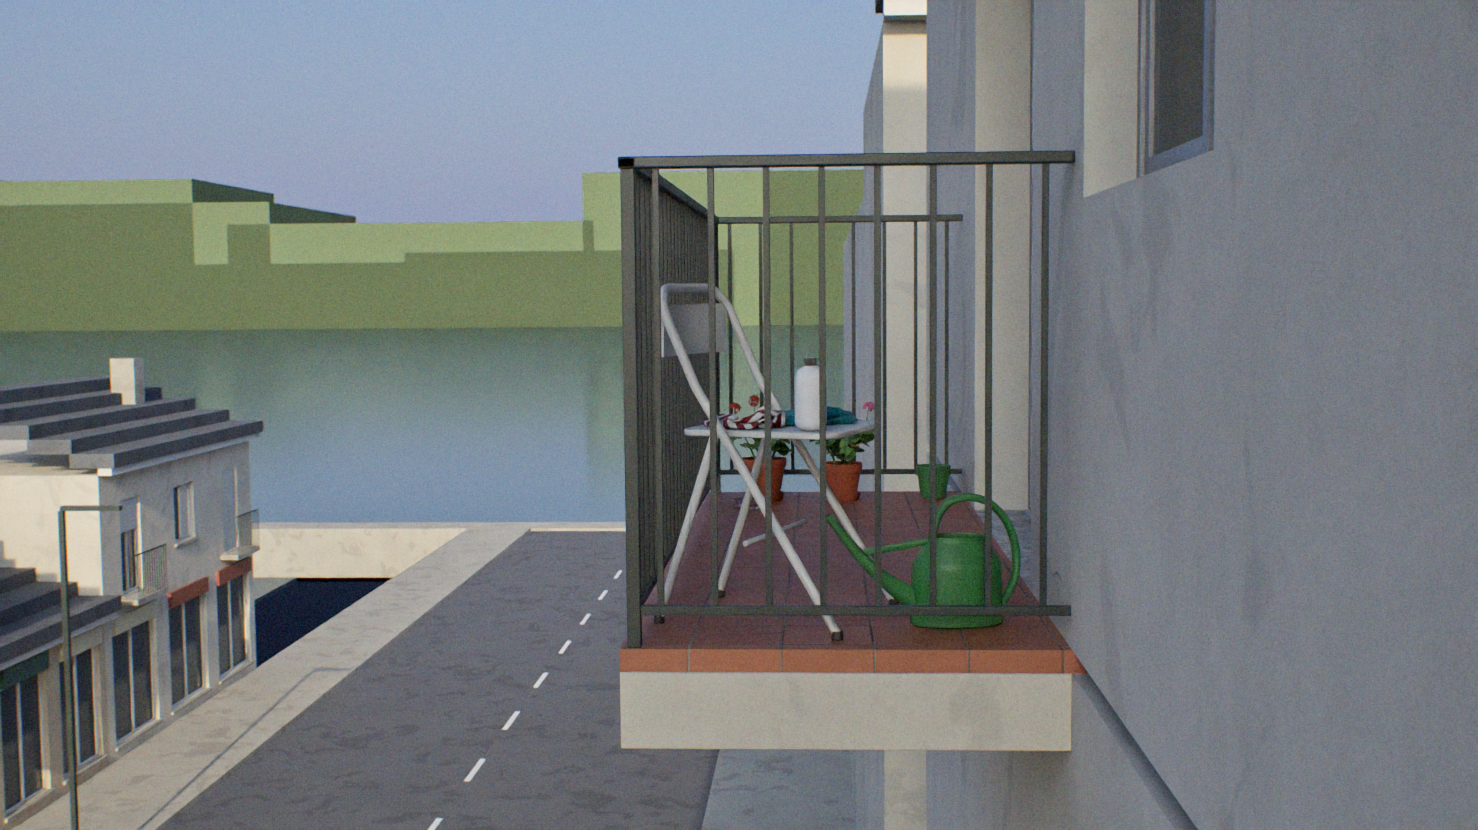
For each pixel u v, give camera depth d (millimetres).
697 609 3516
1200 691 2281
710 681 3507
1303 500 1787
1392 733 1510
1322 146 1712
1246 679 2032
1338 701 1668
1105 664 3053
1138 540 2726
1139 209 2704
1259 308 1963
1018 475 5682
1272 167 1903
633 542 3507
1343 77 1642
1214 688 2199
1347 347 1634
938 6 7340
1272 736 1915
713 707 3511
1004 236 5618
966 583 3674
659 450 3495
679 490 4618
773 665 3497
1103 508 3066
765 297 3457
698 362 5325
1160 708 2554
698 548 4894
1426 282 1419
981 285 5636
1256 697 1985
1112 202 2955
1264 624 1947
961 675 3477
